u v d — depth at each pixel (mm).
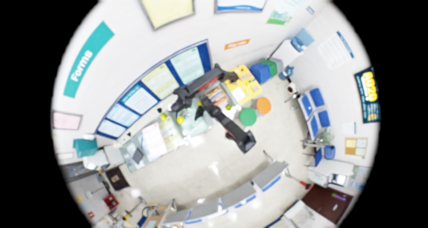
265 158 1664
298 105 1836
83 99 164
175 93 553
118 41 174
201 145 1628
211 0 231
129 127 741
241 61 1182
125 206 1204
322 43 511
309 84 1327
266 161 1659
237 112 1720
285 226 945
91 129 348
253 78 1273
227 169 1607
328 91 906
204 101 541
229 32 554
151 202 1387
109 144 799
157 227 573
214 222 1425
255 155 1660
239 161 1634
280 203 1550
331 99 891
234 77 686
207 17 350
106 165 625
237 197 938
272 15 408
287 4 226
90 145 338
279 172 899
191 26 375
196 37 482
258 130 1710
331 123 1020
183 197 1486
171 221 745
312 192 1404
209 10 301
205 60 702
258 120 1729
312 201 1090
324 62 709
